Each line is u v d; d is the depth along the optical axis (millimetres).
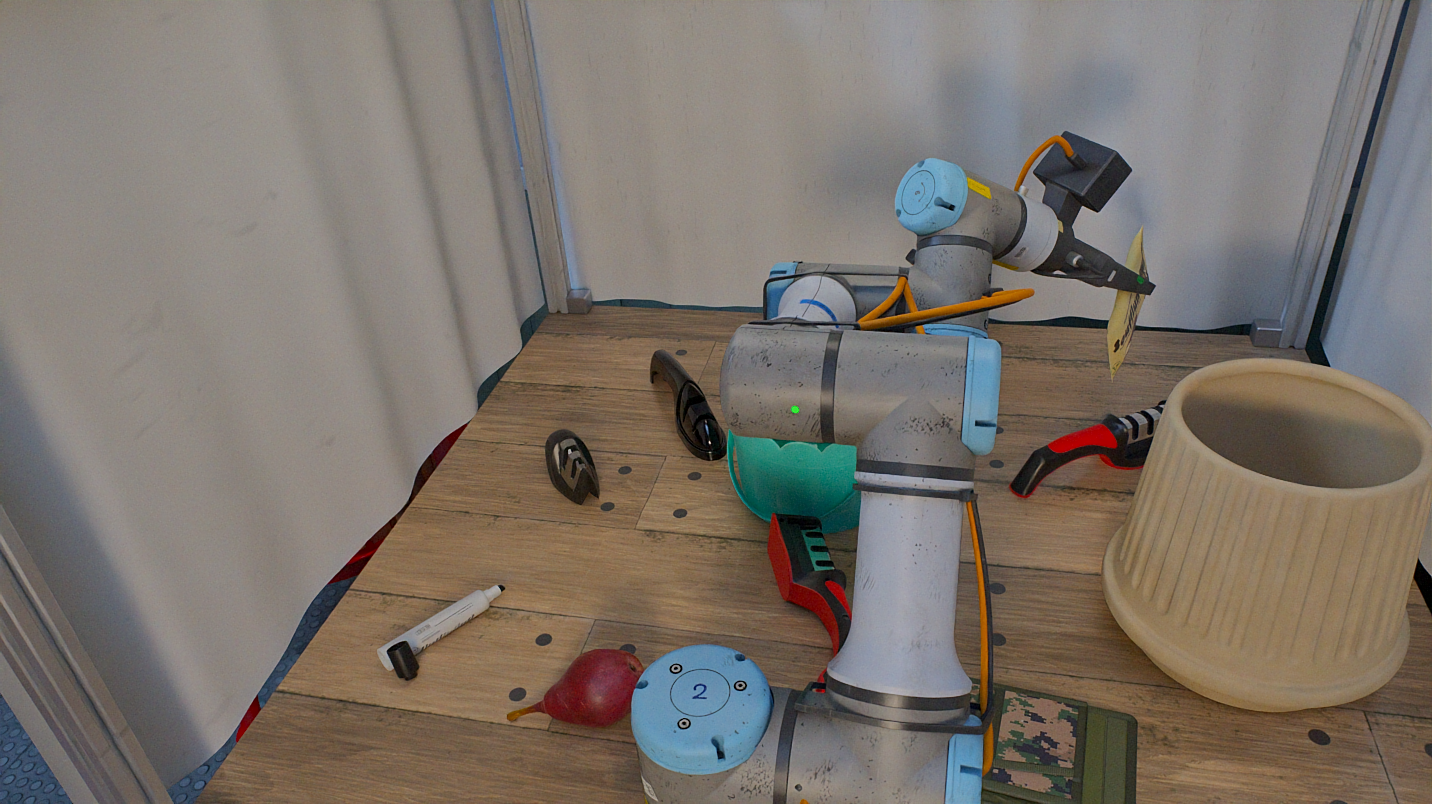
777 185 1395
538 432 1267
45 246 697
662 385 1337
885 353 635
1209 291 1325
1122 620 874
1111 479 1112
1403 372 1044
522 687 928
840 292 817
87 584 758
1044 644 926
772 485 1050
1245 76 1182
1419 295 1012
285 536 992
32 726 721
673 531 1093
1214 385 874
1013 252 875
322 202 988
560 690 866
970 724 626
